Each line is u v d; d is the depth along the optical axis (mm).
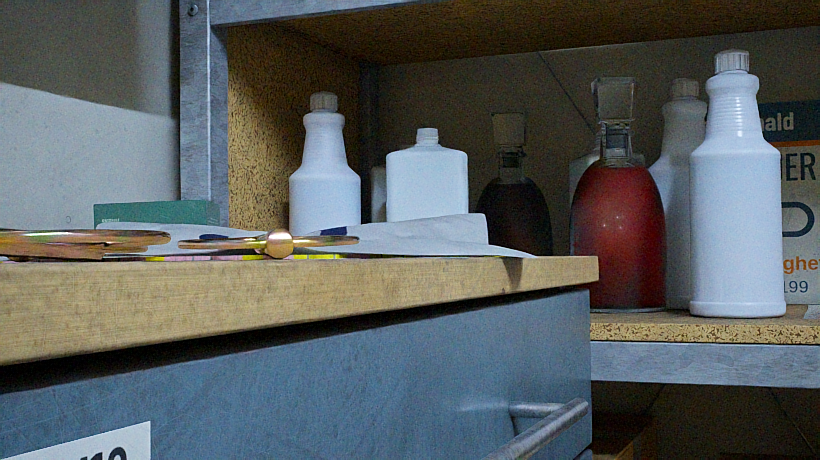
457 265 488
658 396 1301
